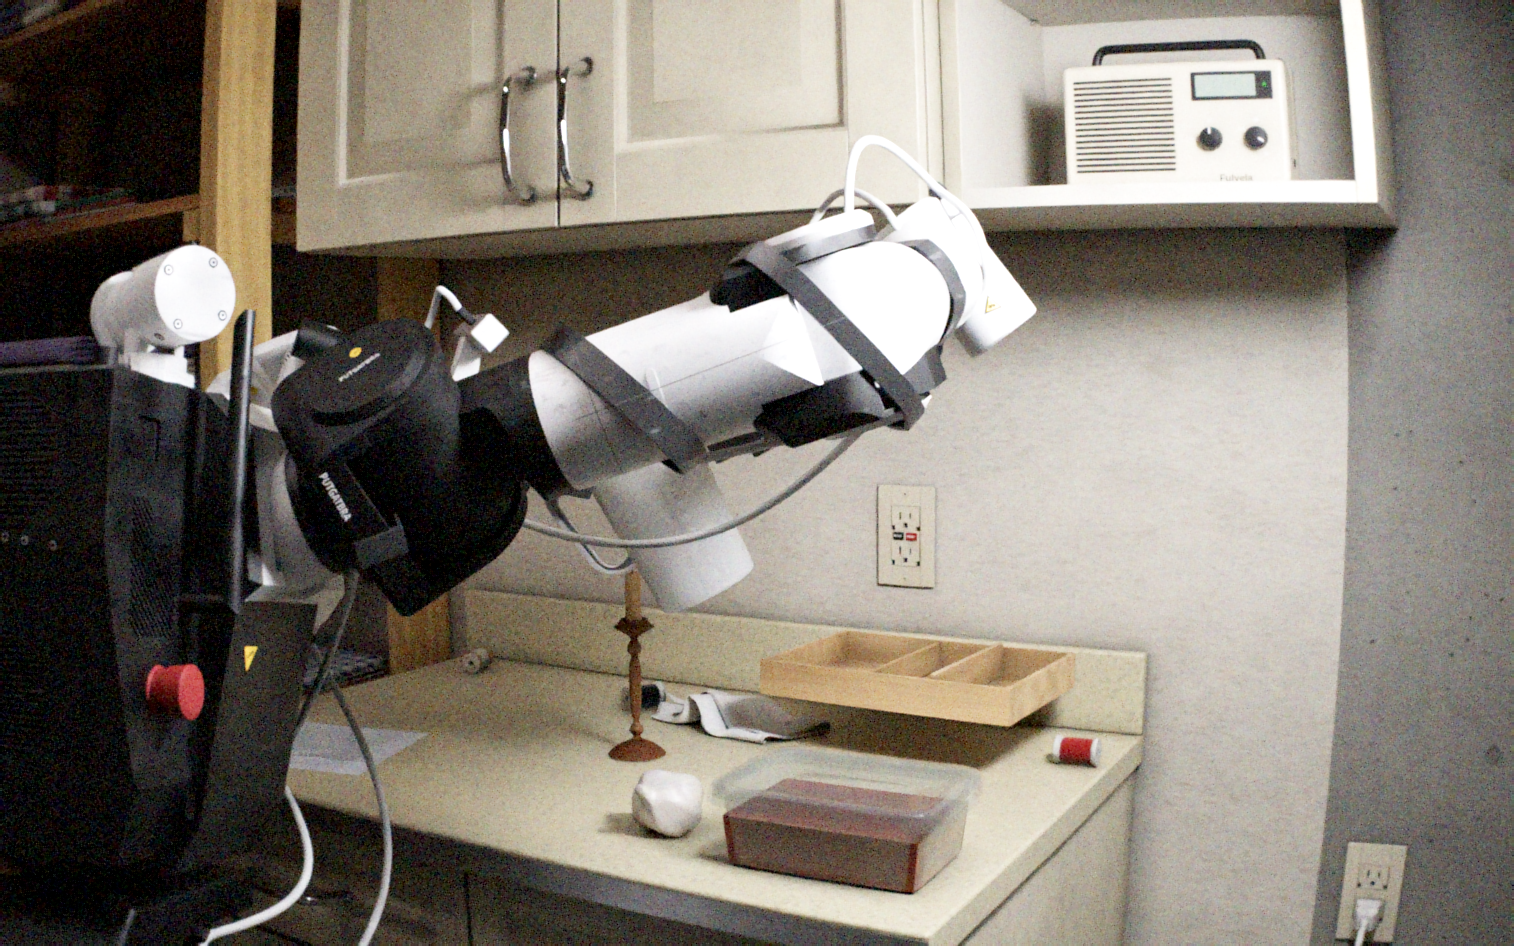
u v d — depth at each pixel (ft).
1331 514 4.542
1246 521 4.703
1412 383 4.353
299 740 4.990
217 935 2.899
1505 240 4.123
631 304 5.922
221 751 2.766
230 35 5.257
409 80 5.078
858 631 5.320
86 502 2.410
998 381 5.134
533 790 4.453
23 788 2.510
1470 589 4.296
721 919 3.565
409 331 2.791
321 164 5.341
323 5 5.285
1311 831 4.645
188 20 6.174
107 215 5.714
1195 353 4.746
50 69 6.829
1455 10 4.104
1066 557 5.058
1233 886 4.809
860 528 5.474
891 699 4.604
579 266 6.041
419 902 4.314
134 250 7.200
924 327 2.895
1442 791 4.381
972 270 3.325
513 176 4.855
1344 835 4.581
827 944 3.410
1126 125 4.200
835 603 5.557
